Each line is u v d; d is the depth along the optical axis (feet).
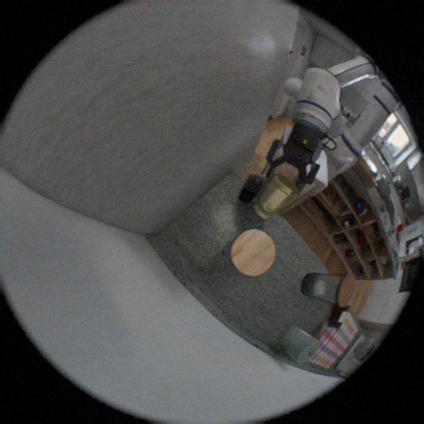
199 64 0.354
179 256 1.379
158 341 0.314
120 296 0.381
